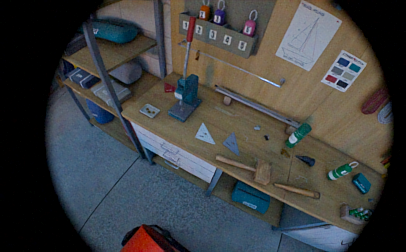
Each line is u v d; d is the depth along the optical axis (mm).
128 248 719
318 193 841
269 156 932
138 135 1099
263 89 1009
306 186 855
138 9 970
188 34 664
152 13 957
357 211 693
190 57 1076
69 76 1142
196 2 777
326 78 779
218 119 1033
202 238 1315
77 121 1741
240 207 1404
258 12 697
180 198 1485
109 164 1535
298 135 888
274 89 974
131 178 1503
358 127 875
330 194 848
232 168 844
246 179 821
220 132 972
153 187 1497
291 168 909
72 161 1458
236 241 1344
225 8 745
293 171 900
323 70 759
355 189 895
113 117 1709
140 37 1088
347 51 640
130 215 1309
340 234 854
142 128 968
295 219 1164
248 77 994
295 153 981
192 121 984
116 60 879
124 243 850
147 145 1168
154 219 1333
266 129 1057
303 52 745
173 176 1598
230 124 1026
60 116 1725
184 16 785
